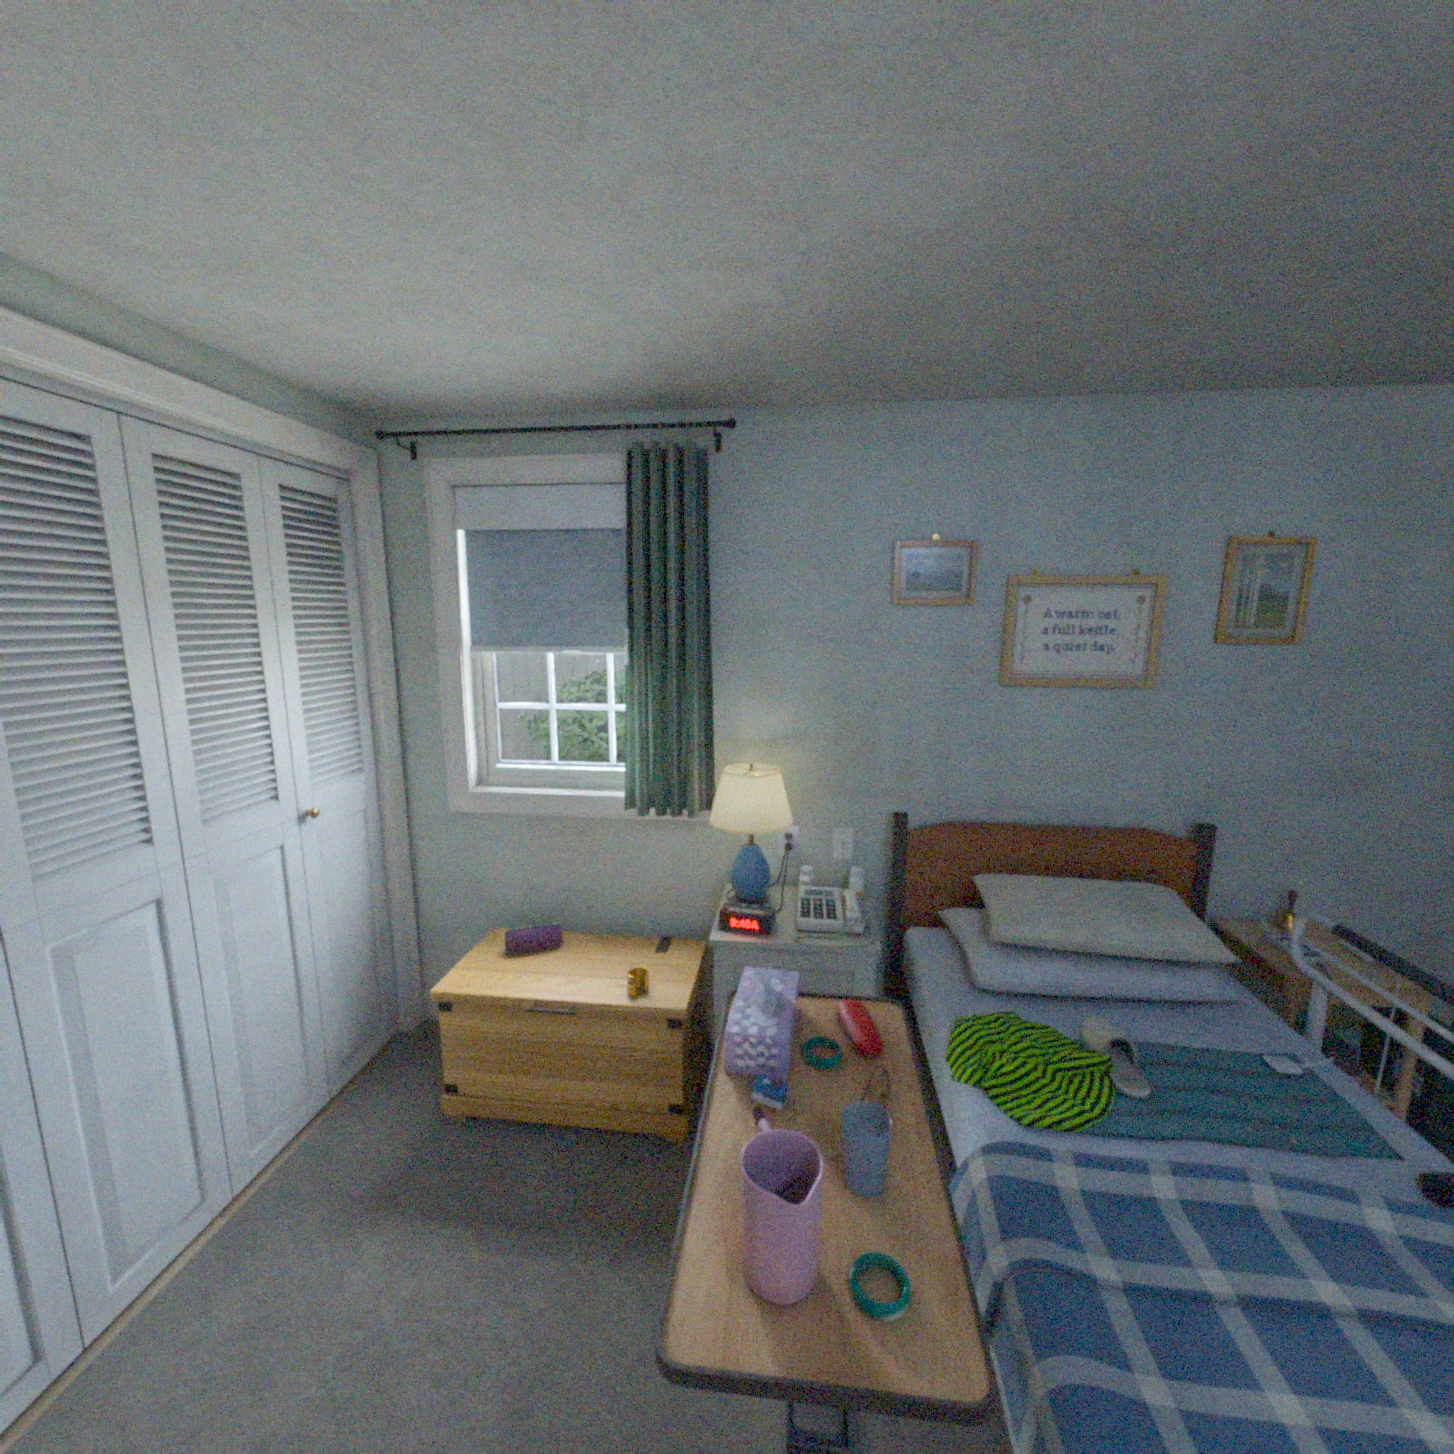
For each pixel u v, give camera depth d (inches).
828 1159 40.13
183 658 63.78
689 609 81.17
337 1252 64.75
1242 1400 33.24
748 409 82.14
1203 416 76.48
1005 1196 44.39
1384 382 73.15
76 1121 54.64
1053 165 38.17
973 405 79.10
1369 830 81.99
